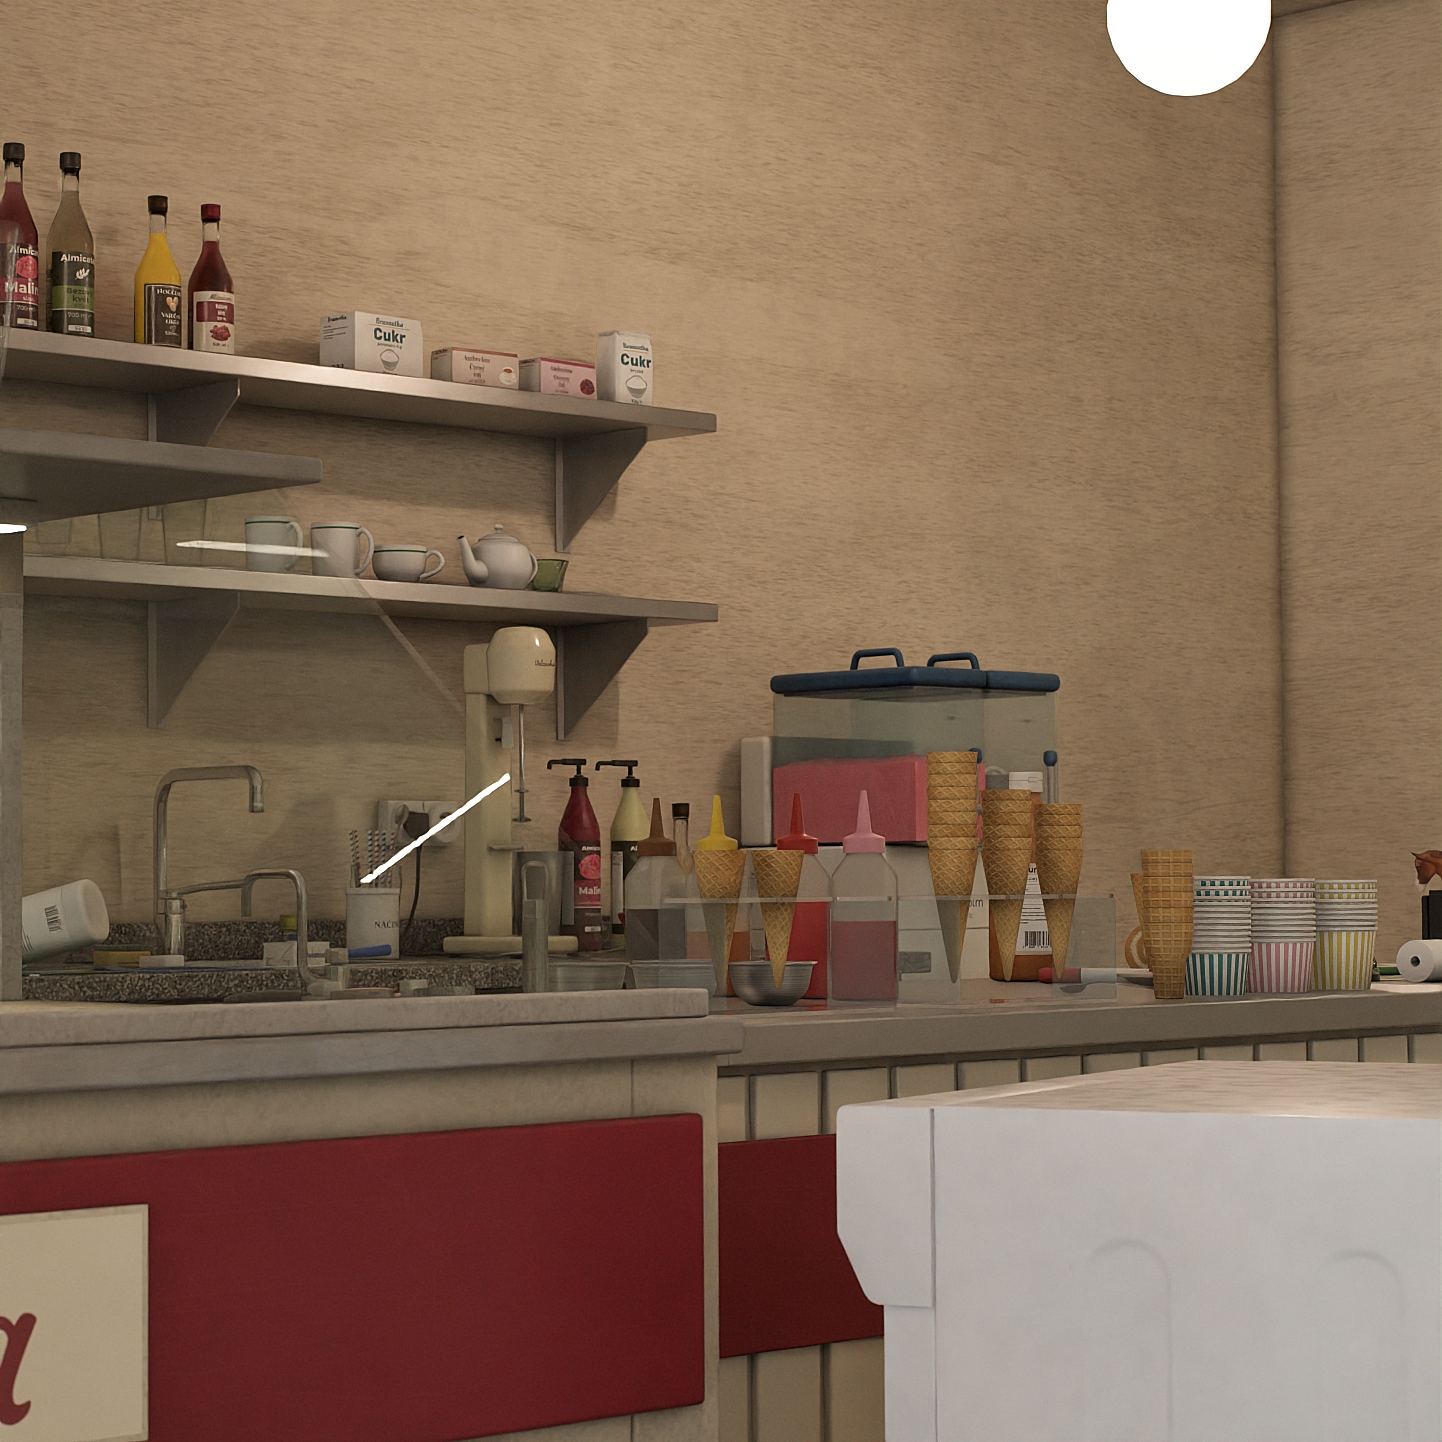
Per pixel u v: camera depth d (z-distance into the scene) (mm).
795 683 6185
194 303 5412
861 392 6647
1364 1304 2084
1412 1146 2069
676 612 5940
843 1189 2250
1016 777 4071
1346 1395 2087
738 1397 2927
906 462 6729
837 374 6603
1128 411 7209
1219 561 7405
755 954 5640
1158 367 7284
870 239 6680
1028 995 3571
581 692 6049
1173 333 7323
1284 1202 2107
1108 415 7163
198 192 5580
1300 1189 2103
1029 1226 2190
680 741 6281
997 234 6940
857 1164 2246
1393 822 7328
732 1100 2935
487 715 5579
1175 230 7341
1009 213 6968
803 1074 2996
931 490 6776
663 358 6286
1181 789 7286
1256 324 7526
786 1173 2967
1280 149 7585
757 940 6234
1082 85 7143
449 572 5917
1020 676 6174
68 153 5254
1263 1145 2115
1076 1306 2172
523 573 5790
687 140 6348
